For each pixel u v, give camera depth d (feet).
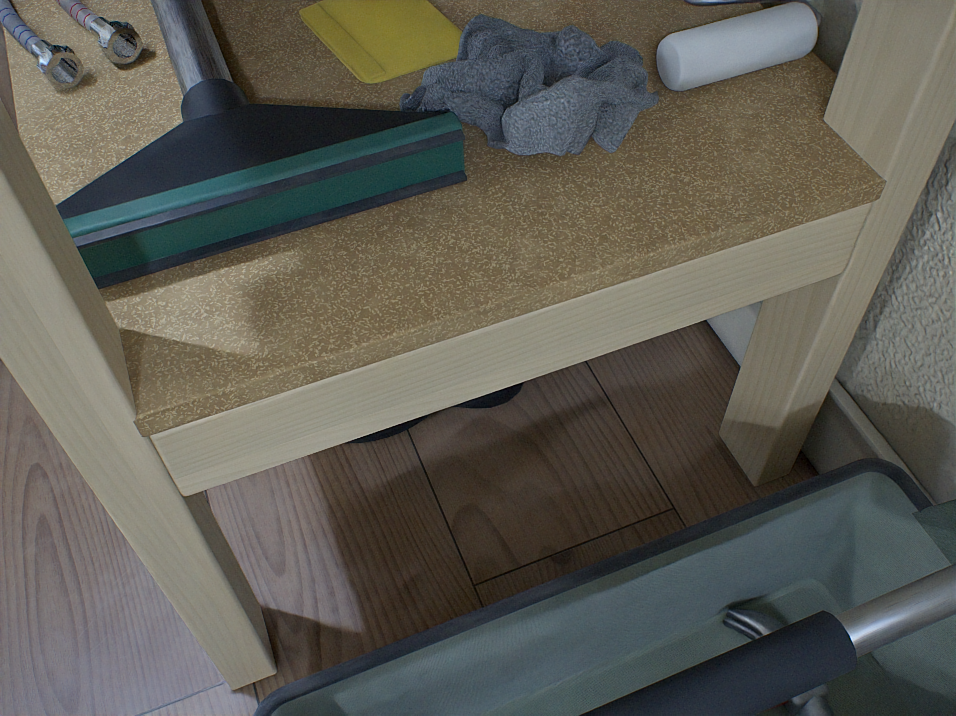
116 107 1.974
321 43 2.104
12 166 1.151
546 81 1.958
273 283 1.652
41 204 1.260
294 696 1.749
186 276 1.667
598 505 2.693
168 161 1.669
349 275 1.660
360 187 1.723
